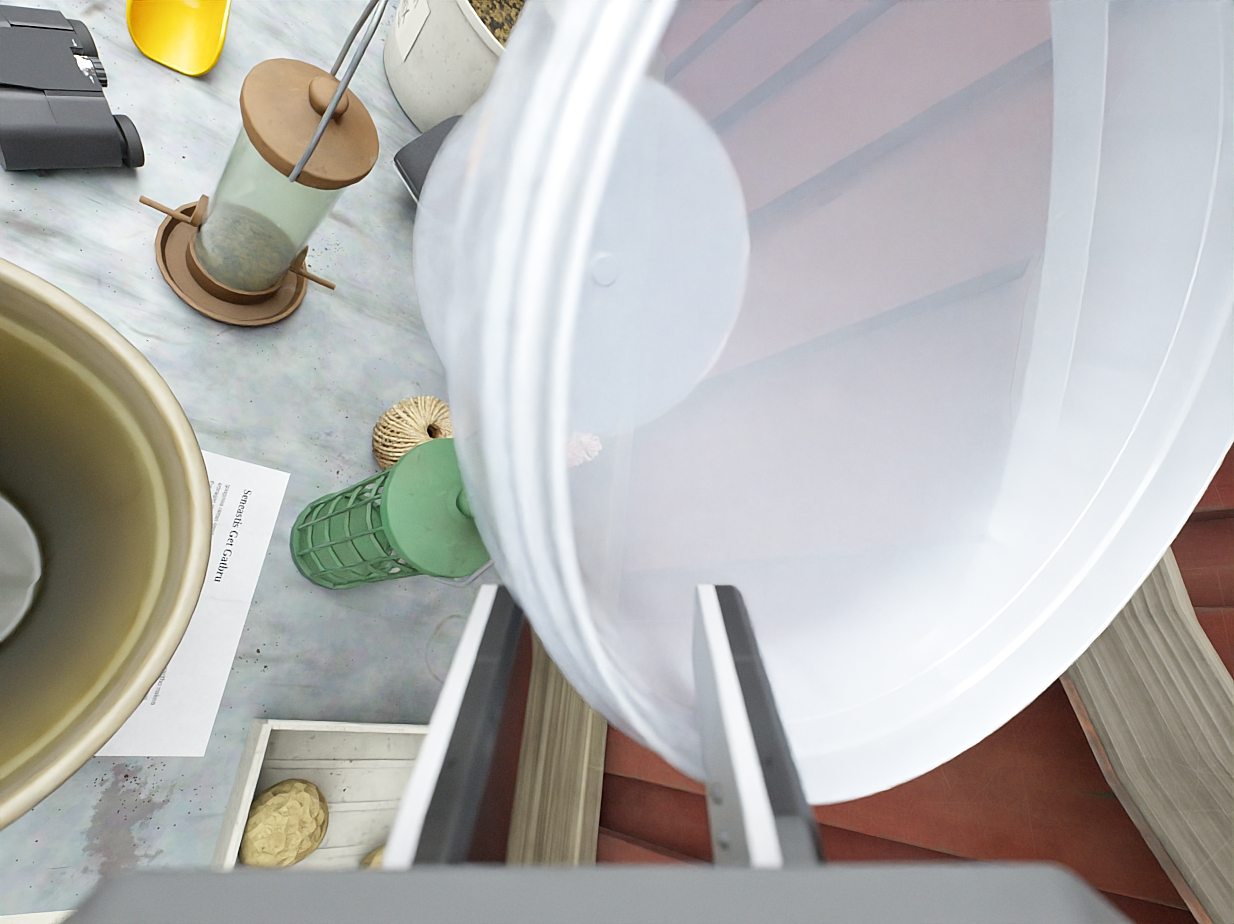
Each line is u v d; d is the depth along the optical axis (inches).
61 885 14.66
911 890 2.24
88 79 16.74
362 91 25.04
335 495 18.14
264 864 15.94
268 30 22.88
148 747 16.25
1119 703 9.60
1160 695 9.29
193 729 16.96
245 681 18.01
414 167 22.68
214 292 19.22
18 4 17.87
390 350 23.39
